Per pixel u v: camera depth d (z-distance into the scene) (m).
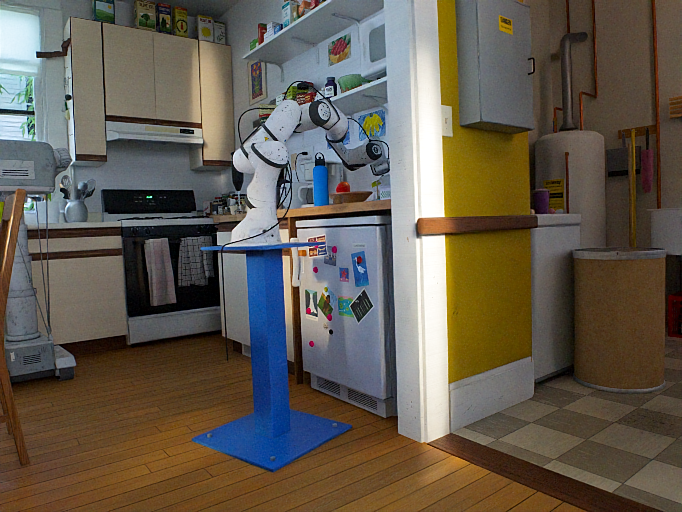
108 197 3.903
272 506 1.441
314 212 2.355
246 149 1.876
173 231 3.665
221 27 4.261
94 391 2.574
